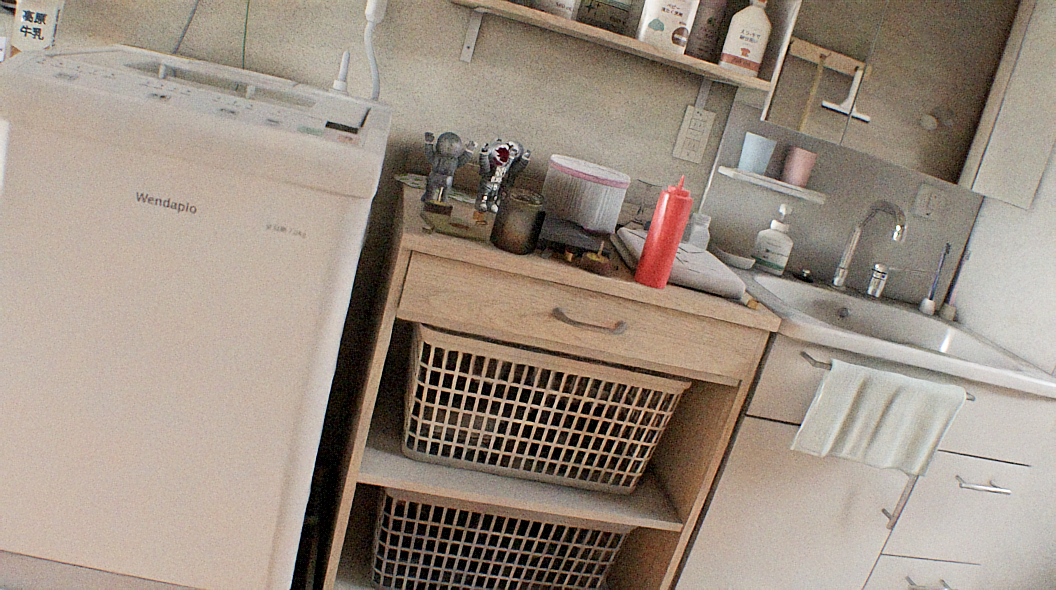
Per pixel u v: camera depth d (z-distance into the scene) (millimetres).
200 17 1573
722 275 1432
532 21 1557
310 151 1083
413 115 1701
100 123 1024
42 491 1179
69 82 1021
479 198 1565
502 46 1681
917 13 1593
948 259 1981
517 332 1330
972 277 1943
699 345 1386
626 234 1568
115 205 1064
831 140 1655
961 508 1612
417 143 1721
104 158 1042
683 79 1757
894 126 1665
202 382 1161
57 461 1167
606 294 1332
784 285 1789
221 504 1228
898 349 1437
